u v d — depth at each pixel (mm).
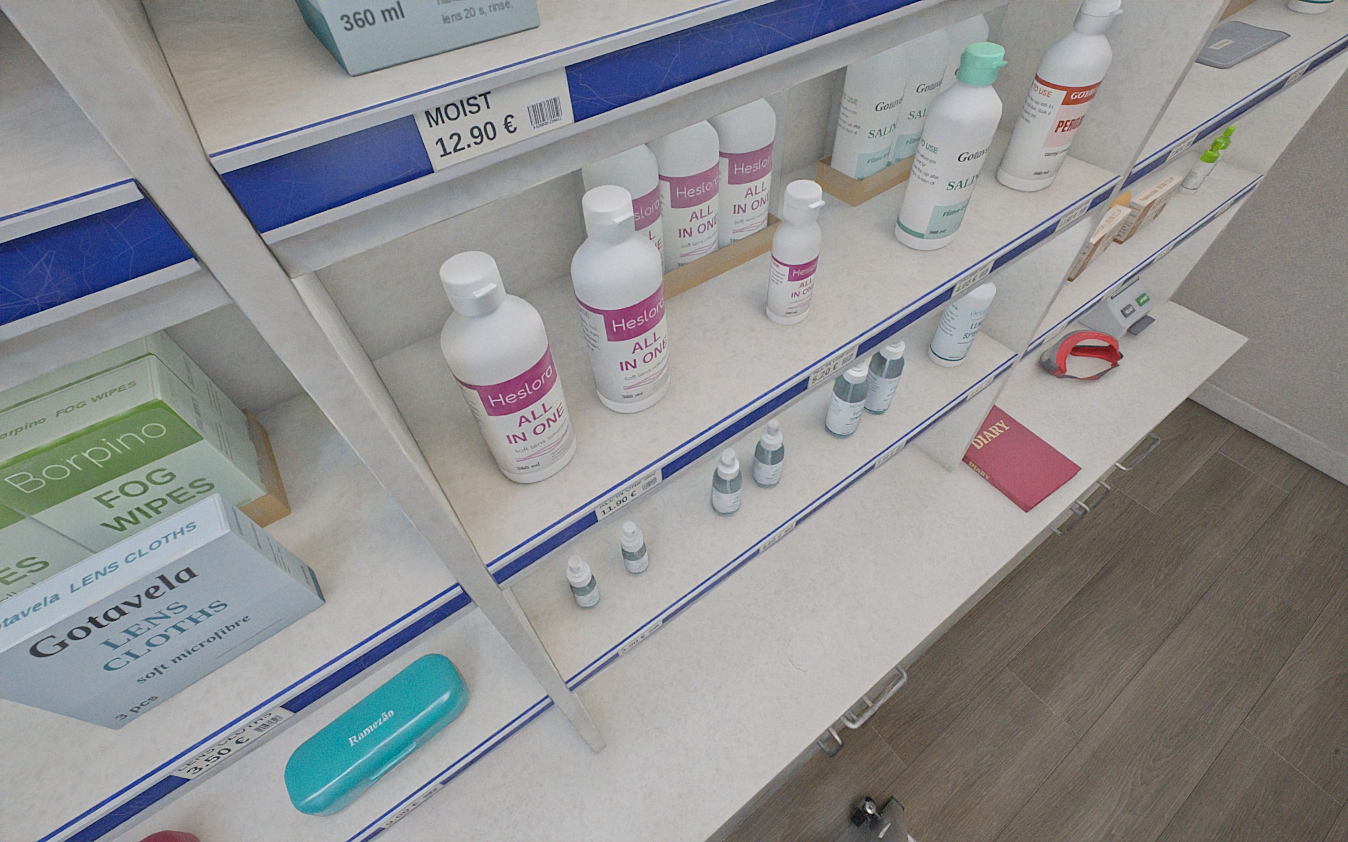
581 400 477
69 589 282
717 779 814
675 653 926
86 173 168
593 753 843
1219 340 1298
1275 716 1609
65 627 277
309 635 363
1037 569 1910
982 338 891
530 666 520
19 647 269
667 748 842
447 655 627
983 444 1128
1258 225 1916
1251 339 2079
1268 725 1596
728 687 890
